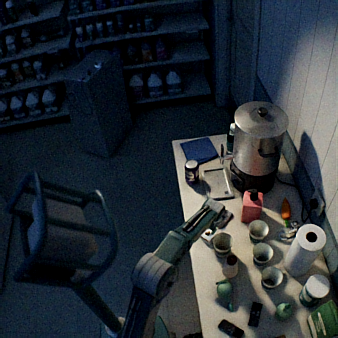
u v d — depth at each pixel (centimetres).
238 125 127.0
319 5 98.8
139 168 289.1
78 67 253.5
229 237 129.9
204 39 329.1
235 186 148.7
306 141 134.1
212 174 160.7
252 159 132.9
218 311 117.7
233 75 290.9
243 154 134.2
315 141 125.1
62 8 264.9
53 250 65.4
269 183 145.1
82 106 261.9
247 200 133.9
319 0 97.8
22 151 319.4
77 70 250.6
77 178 288.6
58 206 68.0
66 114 331.0
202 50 310.7
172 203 262.0
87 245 66.5
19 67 298.5
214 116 323.8
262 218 142.3
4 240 241.6
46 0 276.1
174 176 279.6
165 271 82.3
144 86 324.6
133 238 244.7
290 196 148.0
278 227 138.4
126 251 238.0
